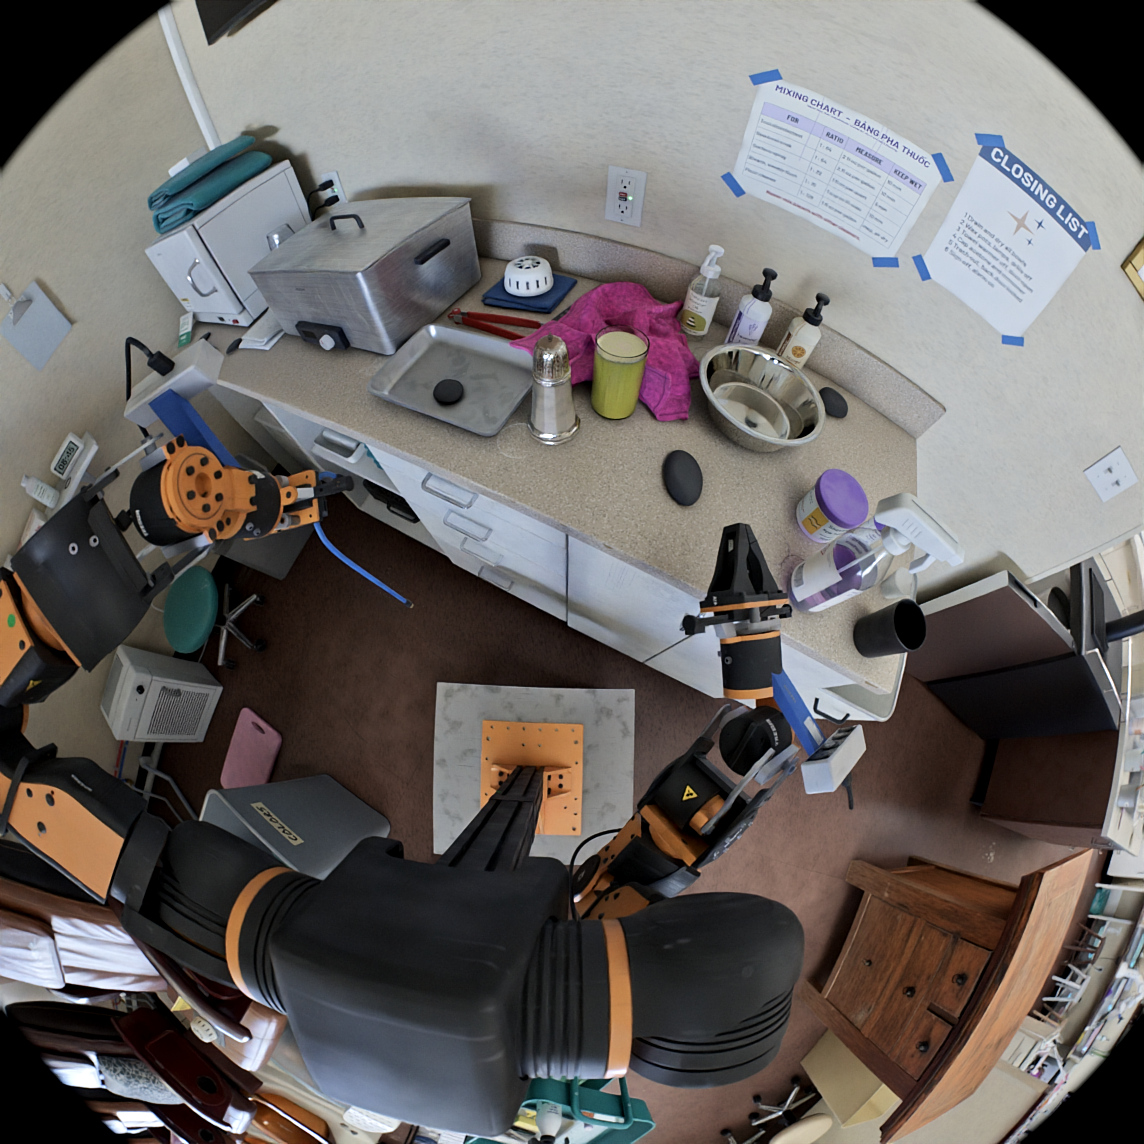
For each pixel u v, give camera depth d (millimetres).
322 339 557
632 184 446
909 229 283
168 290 574
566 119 356
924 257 304
